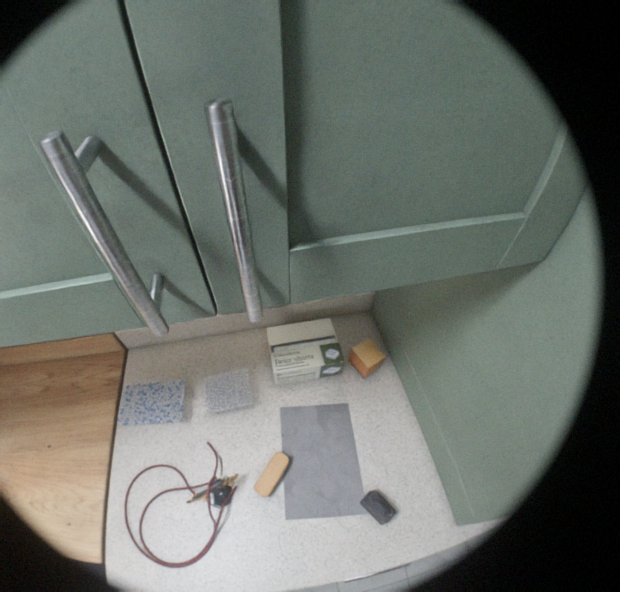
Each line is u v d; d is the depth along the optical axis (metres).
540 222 0.249
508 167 0.209
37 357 0.832
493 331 0.395
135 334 0.811
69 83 0.130
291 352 0.736
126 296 0.246
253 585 0.480
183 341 0.864
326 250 0.239
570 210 0.242
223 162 0.130
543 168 0.213
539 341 0.315
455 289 0.473
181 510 0.580
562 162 0.200
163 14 0.116
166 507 0.584
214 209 0.197
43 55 0.117
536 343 0.320
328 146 0.183
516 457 0.355
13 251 0.204
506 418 0.378
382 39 0.141
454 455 0.518
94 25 0.114
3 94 0.130
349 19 0.133
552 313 0.293
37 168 0.165
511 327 0.360
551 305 0.293
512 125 0.183
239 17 0.122
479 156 0.200
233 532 0.548
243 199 0.147
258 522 0.558
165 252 0.218
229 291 0.259
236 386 0.706
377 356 0.716
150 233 0.203
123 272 0.168
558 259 0.277
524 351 0.340
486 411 0.422
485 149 0.196
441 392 0.550
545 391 0.307
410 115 0.174
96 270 0.231
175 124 0.154
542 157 0.204
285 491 0.593
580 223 0.241
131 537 0.540
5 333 0.260
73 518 0.565
